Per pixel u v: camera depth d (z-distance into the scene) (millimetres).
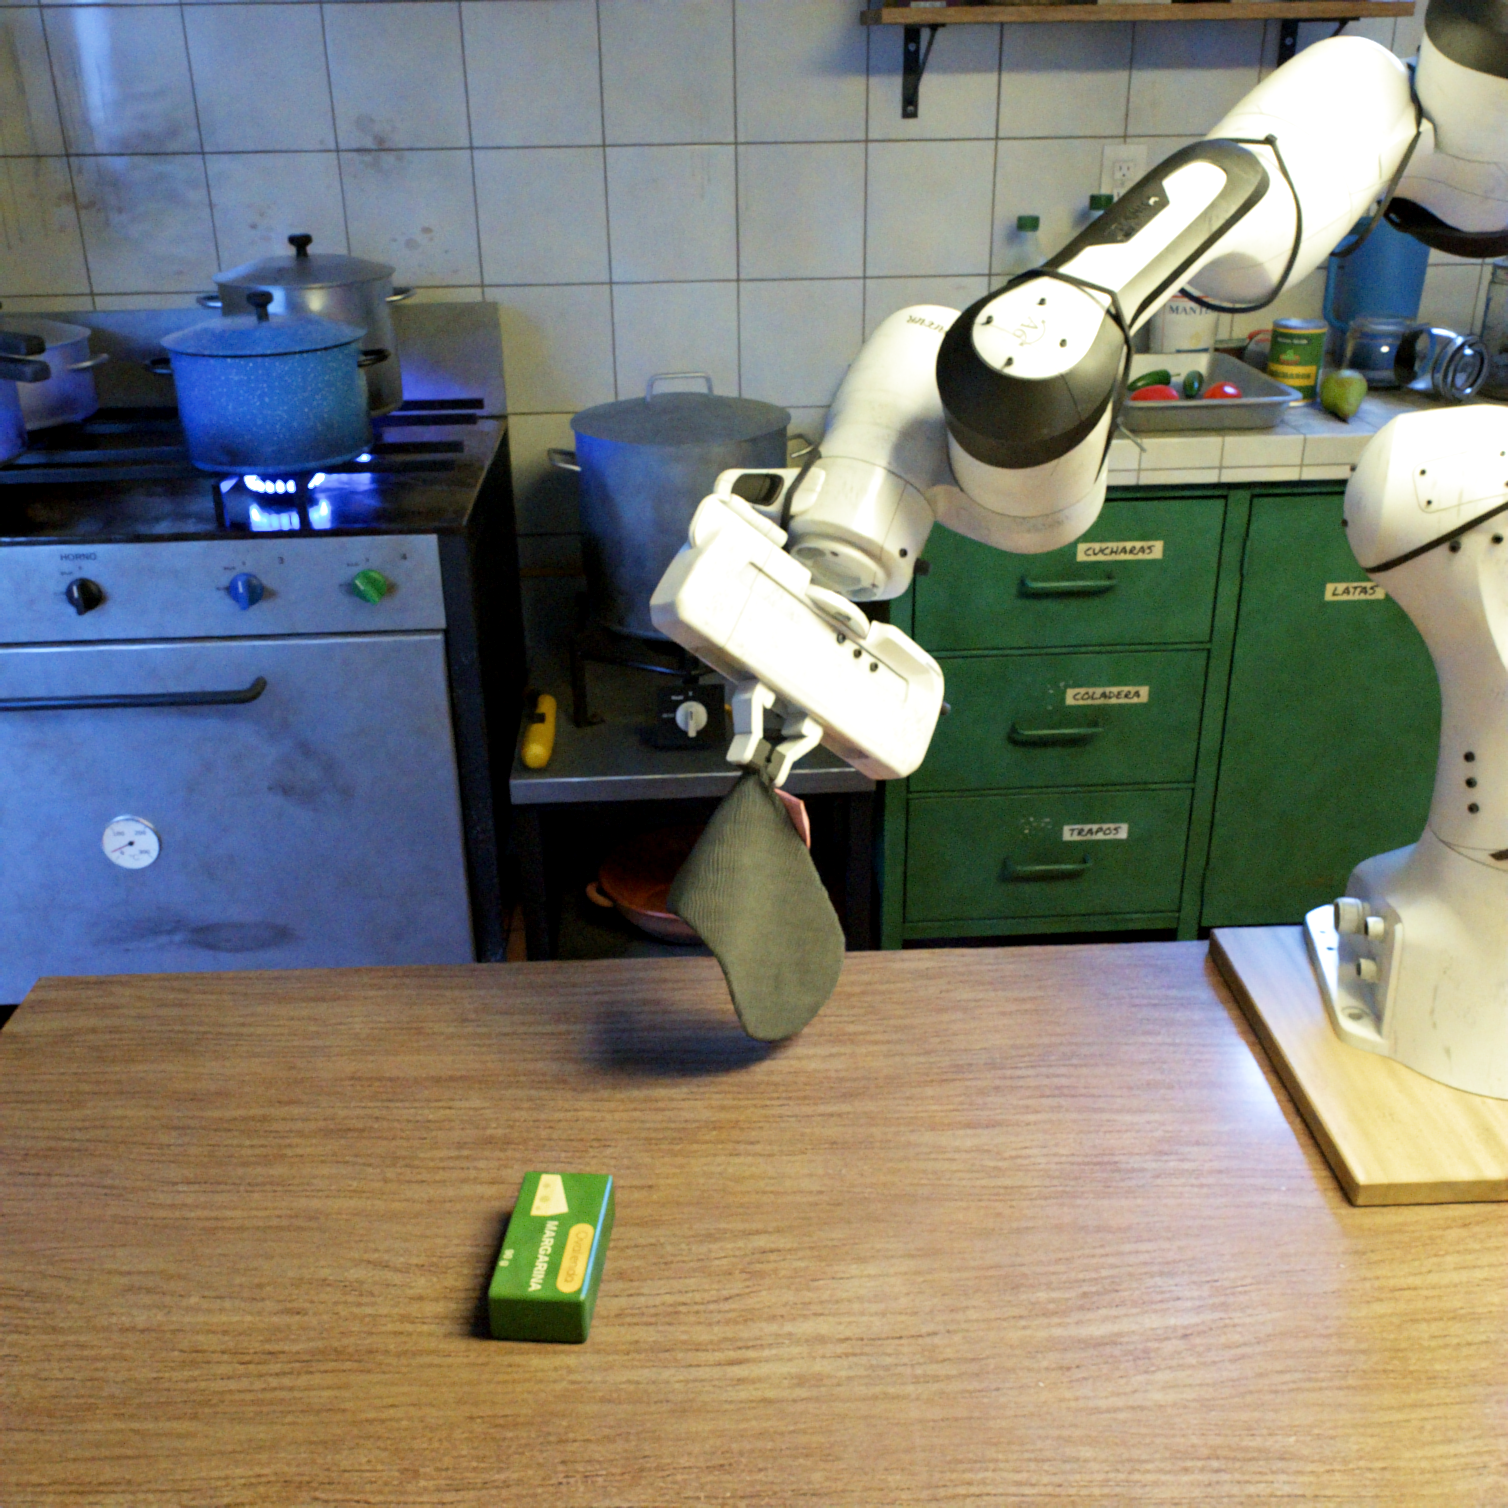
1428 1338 778
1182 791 2295
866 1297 809
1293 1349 773
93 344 2398
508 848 2873
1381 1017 962
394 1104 961
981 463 895
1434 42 945
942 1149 915
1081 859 2331
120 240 2403
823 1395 751
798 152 2405
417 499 2035
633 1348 780
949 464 954
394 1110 956
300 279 2106
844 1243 845
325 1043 1020
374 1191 888
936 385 877
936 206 2449
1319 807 2316
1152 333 2446
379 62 2321
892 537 924
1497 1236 843
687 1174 898
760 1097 962
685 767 2135
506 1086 976
